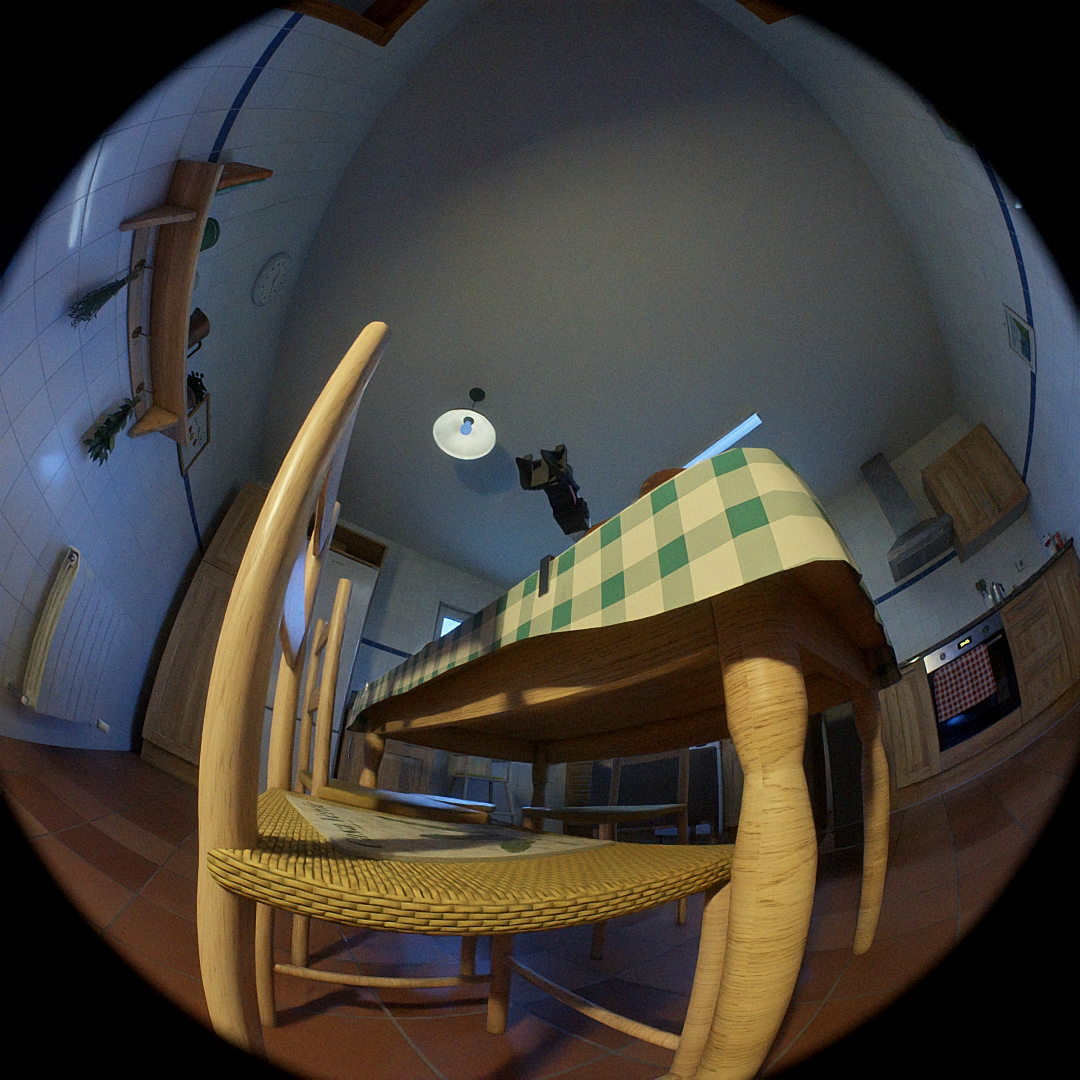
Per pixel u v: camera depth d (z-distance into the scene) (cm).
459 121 92.4
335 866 12.6
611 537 33.0
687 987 29.4
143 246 35.5
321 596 223.0
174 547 150.9
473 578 387.7
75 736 48.7
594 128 94.8
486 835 32.6
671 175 109.8
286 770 34.1
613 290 165.5
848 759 86.8
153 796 69.0
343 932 47.1
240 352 140.9
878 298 126.1
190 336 75.9
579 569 34.8
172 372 77.2
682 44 41.8
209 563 186.6
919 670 125.0
